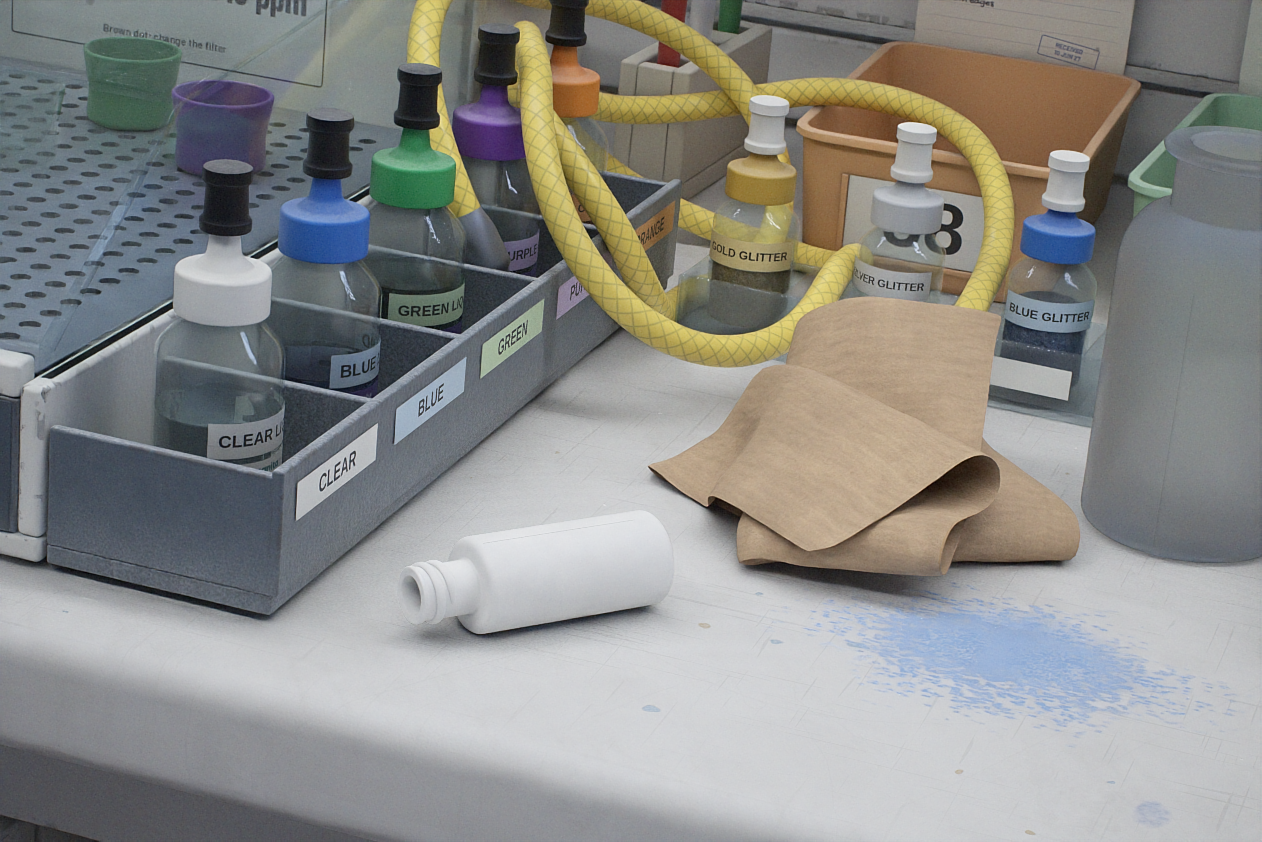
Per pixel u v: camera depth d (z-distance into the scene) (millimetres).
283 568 873
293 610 888
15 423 882
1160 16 1356
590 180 1082
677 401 1082
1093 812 813
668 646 888
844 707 860
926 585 947
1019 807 812
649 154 1302
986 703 871
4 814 918
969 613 930
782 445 965
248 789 846
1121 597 952
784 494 945
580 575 883
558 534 886
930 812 805
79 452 880
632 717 842
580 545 886
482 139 1065
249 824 888
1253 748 859
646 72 1292
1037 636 916
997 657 899
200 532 875
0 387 880
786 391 986
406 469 951
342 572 916
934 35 1375
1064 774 833
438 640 878
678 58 1301
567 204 1041
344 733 831
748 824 798
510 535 881
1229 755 853
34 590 885
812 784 814
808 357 1010
